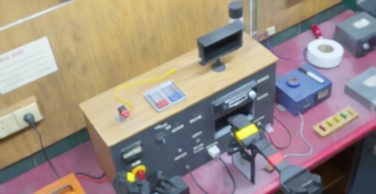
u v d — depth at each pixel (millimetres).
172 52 2159
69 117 2052
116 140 1705
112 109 1809
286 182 1603
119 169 1799
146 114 1778
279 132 2160
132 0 1893
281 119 2210
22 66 1797
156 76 1912
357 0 2709
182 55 1985
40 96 1914
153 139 1807
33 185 2068
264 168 2035
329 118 2159
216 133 2027
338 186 2565
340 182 2532
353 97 2254
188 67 1933
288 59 2471
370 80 2261
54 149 2136
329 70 2401
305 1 2448
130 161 1807
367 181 2552
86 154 2160
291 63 2456
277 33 2504
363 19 2487
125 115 1696
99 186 2038
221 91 1861
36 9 1701
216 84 1856
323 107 2239
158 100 1818
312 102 2218
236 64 1923
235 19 1878
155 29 2034
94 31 1879
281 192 2410
